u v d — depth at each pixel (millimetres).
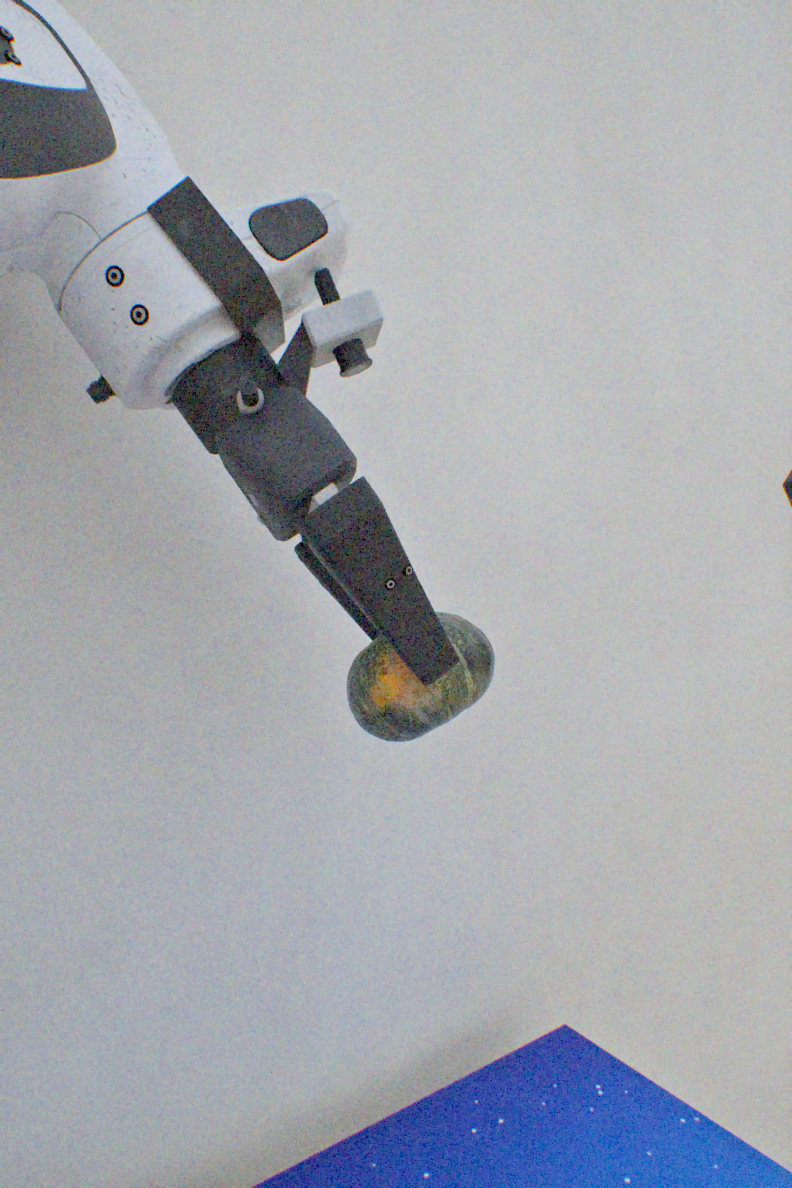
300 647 520
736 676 780
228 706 494
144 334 320
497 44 592
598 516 667
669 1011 741
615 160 664
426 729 349
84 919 452
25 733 432
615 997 699
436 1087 594
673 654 727
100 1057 459
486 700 608
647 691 709
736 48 748
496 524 607
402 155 550
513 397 612
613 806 690
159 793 473
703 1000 769
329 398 526
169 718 474
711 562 753
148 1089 475
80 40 329
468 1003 608
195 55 470
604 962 690
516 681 624
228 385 338
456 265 578
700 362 734
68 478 439
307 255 338
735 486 769
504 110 598
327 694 532
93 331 330
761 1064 827
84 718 448
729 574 769
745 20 754
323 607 528
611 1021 697
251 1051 511
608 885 689
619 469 679
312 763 528
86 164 293
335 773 538
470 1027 610
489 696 609
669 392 712
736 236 757
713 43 729
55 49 287
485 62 587
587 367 655
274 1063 520
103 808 455
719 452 754
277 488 297
